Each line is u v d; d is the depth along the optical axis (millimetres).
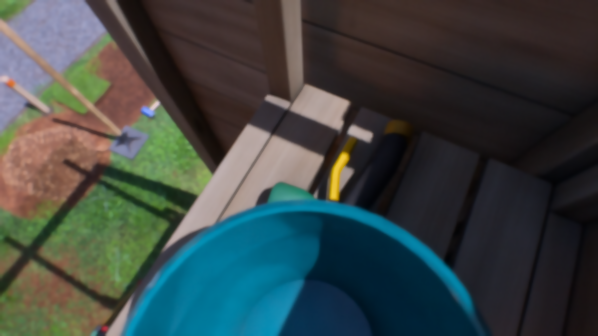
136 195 2033
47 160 1971
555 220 337
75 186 2058
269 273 284
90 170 2103
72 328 1741
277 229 216
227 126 871
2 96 2404
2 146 2225
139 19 573
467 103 397
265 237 227
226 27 503
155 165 2114
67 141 2092
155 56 643
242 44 520
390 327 262
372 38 383
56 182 2010
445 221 341
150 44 619
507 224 337
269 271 281
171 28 584
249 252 239
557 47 291
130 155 2134
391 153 341
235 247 216
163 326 191
